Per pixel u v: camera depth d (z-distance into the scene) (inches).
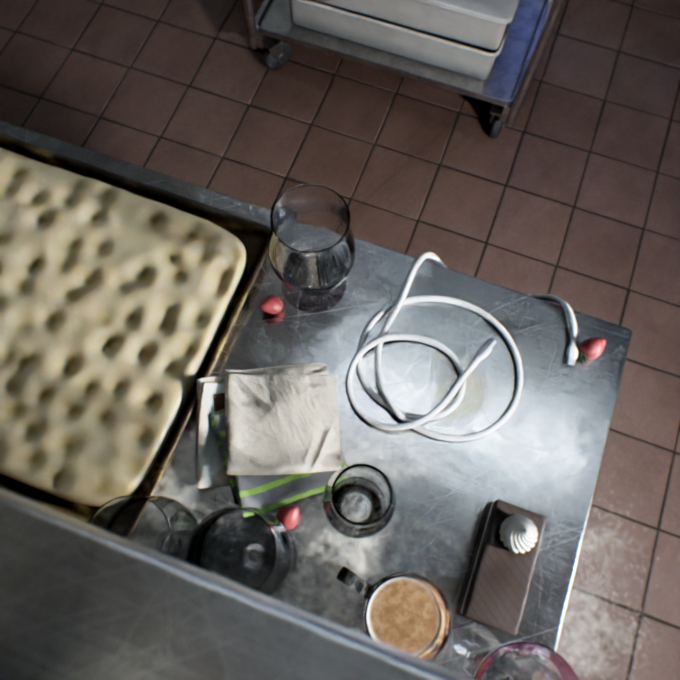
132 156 73.27
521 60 68.03
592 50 78.53
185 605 8.50
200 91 76.30
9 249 29.37
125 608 8.49
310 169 72.73
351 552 26.03
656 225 70.55
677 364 65.30
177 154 73.39
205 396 27.08
